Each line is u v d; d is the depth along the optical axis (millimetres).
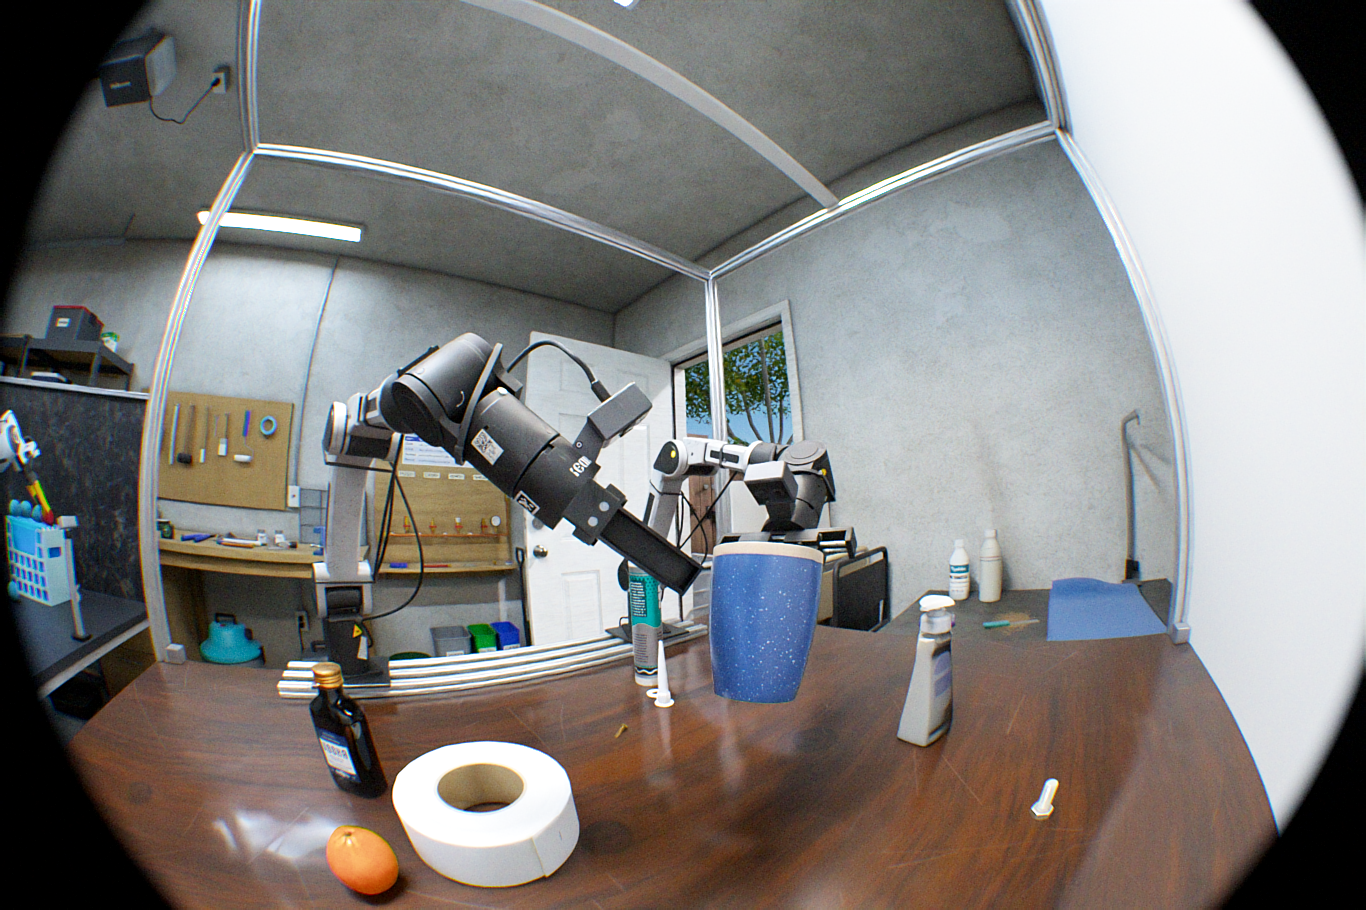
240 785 102
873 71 1026
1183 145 110
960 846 156
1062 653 408
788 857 196
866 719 405
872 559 1498
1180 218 182
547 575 1839
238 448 1274
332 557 397
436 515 2097
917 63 936
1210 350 203
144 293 688
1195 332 233
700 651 724
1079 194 857
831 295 1729
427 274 2201
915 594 1341
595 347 2214
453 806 216
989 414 1197
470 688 495
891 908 118
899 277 1476
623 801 281
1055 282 990
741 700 240
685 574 267
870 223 1573
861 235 1609
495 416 244
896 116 1237
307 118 783
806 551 276
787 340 1889
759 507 1345
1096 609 602
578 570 1955
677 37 943
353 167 496
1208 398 227
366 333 1910
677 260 1074
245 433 1289
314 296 1660
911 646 618
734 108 1295
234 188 311
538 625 1756
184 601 773
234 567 898
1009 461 1131
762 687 239
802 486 447
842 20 819
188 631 738
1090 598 677
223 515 1166
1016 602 890
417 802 176
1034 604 829
